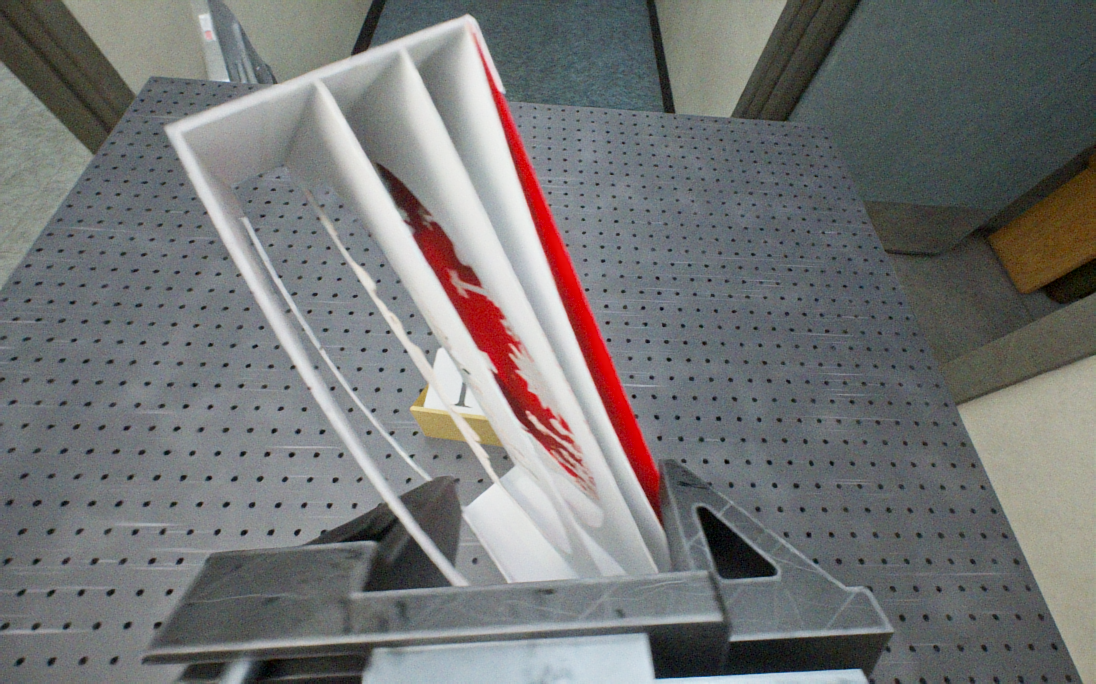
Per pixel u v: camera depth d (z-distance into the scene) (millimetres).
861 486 515
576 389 115
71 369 506
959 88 1236
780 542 96
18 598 403
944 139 1379
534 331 97
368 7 2246
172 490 455
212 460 472
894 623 449
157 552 429
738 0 1467
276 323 68
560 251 95
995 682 435
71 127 942
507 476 242
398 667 64
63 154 1772
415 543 95
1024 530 570
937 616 455
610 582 68
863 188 1557
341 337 551
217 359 525
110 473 458
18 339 518
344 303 575
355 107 107
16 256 1538
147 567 422
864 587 86
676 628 63
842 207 733
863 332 619
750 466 514
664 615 63
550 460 164
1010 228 1867
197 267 583
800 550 475
